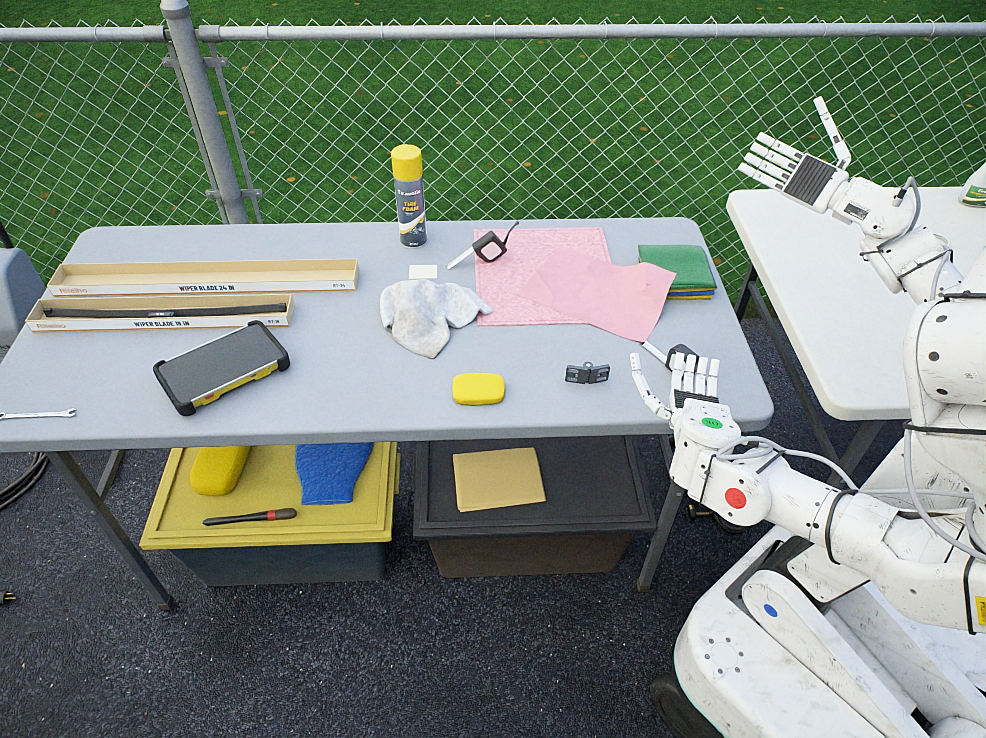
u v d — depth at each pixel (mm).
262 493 1691
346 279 1520
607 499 1691
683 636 1443
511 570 1848
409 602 1826
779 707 1297
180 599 1825
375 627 1779
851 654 1280
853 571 1194
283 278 1567
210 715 1631
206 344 1376
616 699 1666
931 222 1750
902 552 817
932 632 1398
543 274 1583
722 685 1328
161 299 1478
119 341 1426
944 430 689
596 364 1396
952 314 678
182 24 1811
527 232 1694
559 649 1746
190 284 1509
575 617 1803
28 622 1778
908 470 724
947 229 1730
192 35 1846
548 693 1673
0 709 1635
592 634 1773
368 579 1854
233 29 1846
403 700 1659
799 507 893
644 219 1745
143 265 1557
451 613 1807
